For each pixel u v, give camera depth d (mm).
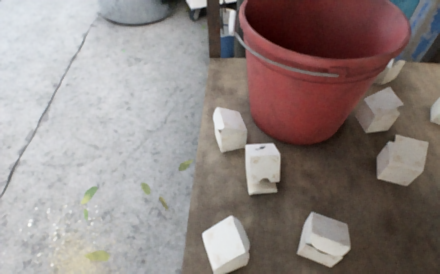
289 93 415
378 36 464
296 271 385
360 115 558
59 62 1111
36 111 930
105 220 681
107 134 862
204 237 367
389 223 428
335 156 512
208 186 473
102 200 716
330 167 496
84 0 1474
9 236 656
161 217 685
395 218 433
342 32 528
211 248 354
